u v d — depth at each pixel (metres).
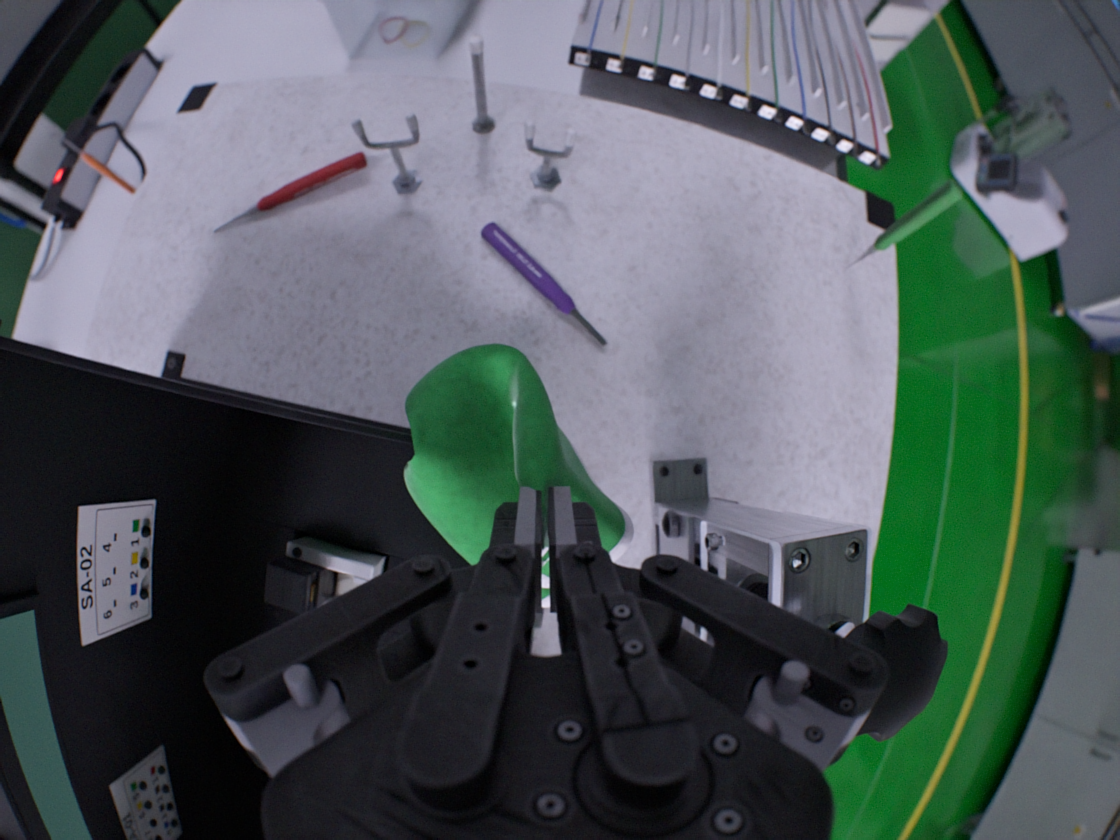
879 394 0.307
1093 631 1.109
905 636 0.090
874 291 0.313
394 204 0.291
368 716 0.061
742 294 0.303
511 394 0.187
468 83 0.301
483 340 0.289
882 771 1.333
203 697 0.176
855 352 0.308
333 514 0.204
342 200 0.289
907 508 1.402
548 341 0.292
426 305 0.288
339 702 0.070
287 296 0.282
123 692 0.116
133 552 0.130
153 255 0.275
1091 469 1.536
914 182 1.514
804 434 0.300
